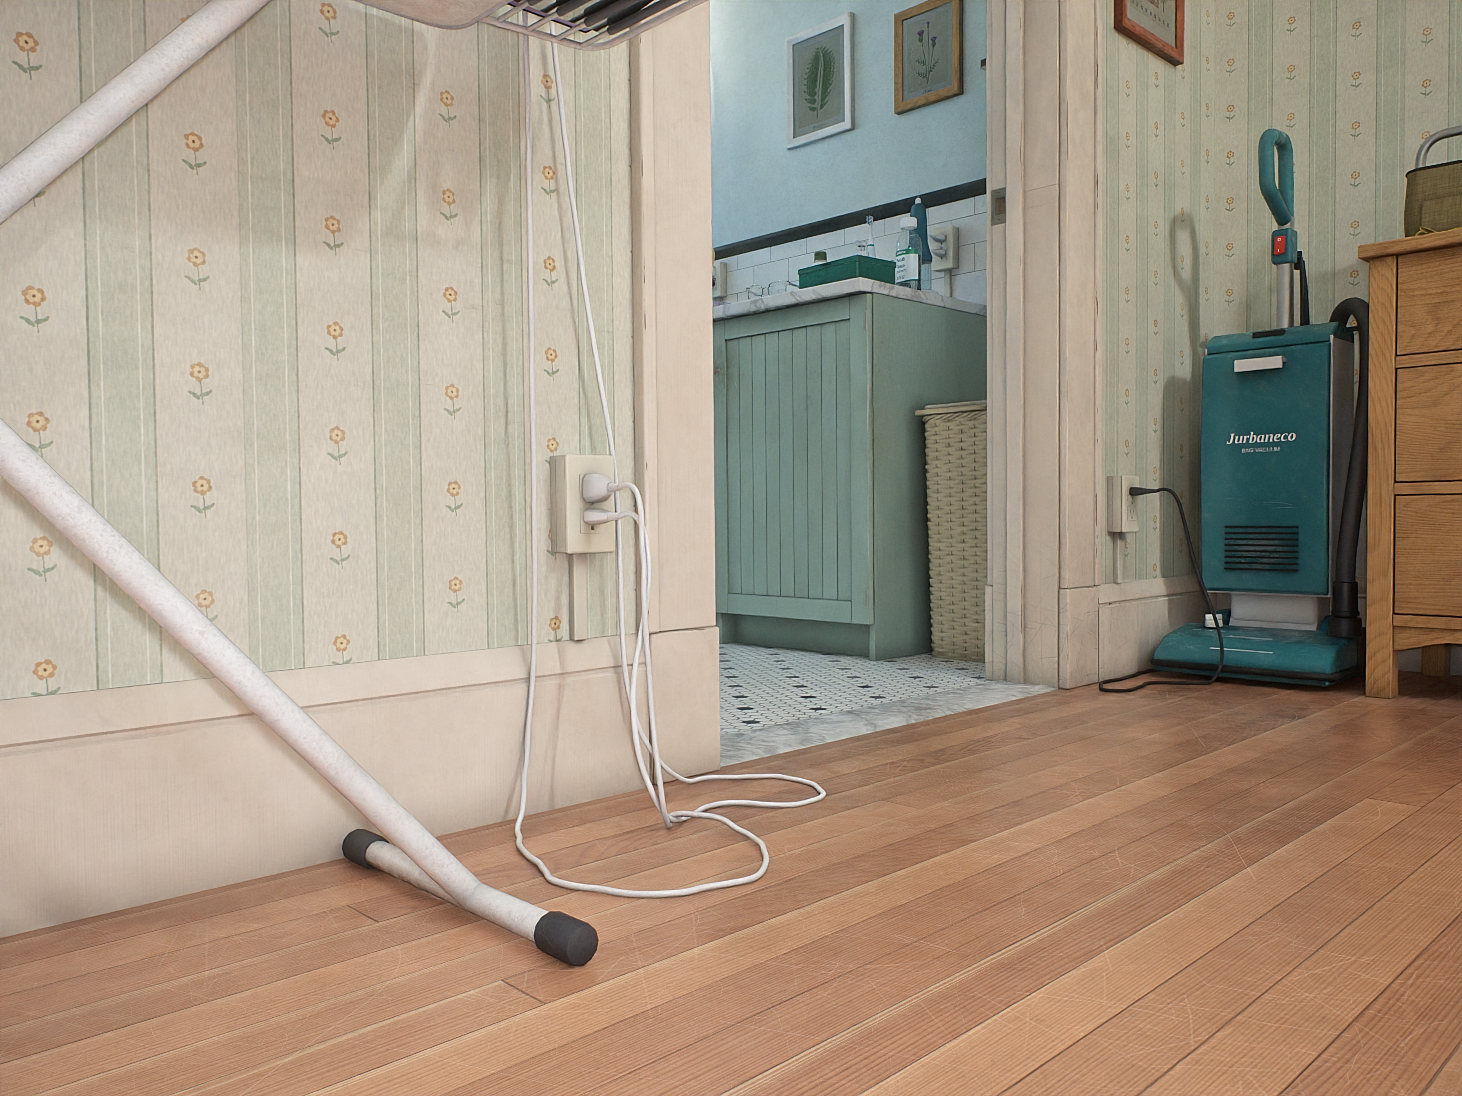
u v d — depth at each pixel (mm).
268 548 1065
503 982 805
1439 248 1891
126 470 977
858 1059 686
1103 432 2218
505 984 801
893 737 1668
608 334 1347
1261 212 2496
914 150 3162
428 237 1177
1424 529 1916
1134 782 1378
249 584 1053
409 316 1163
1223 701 1954
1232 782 1374
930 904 956
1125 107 2260
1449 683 2131
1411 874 1023
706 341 1435
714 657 1449
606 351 1345
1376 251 1940
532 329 1216
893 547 2564
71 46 942
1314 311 2423
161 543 998
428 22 1113
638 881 1024
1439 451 1897
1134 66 2284
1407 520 1934
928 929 899
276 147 1064
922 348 2629
